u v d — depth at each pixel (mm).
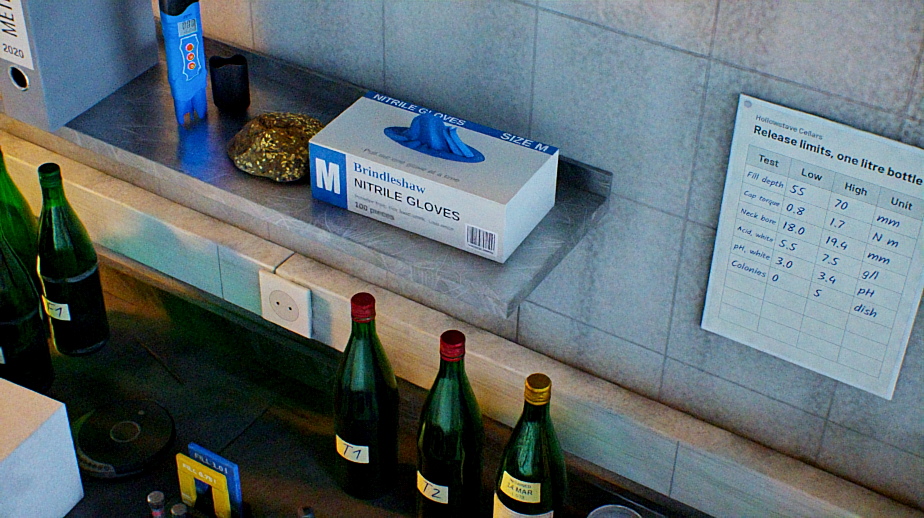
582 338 1668
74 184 1992
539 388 1538
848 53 1284
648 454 1635
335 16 1612
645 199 1504
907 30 1241
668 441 1606
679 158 1451
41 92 1568
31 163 2030
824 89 1317
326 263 1857
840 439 1532
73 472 1767
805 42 1302
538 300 1675
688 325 1566
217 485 1679
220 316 2021
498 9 1478
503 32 1490
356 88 1639
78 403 1950
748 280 1478
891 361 1432
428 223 1437
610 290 1602
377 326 1785
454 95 1576
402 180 1422
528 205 1429
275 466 1860
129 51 1680
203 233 1900
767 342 1508
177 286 2076
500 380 1710
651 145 1462
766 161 1387
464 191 1389
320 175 1478
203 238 1892
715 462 1582
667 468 1630
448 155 1441
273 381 1997
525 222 1437
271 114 1570
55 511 1755
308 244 1857
